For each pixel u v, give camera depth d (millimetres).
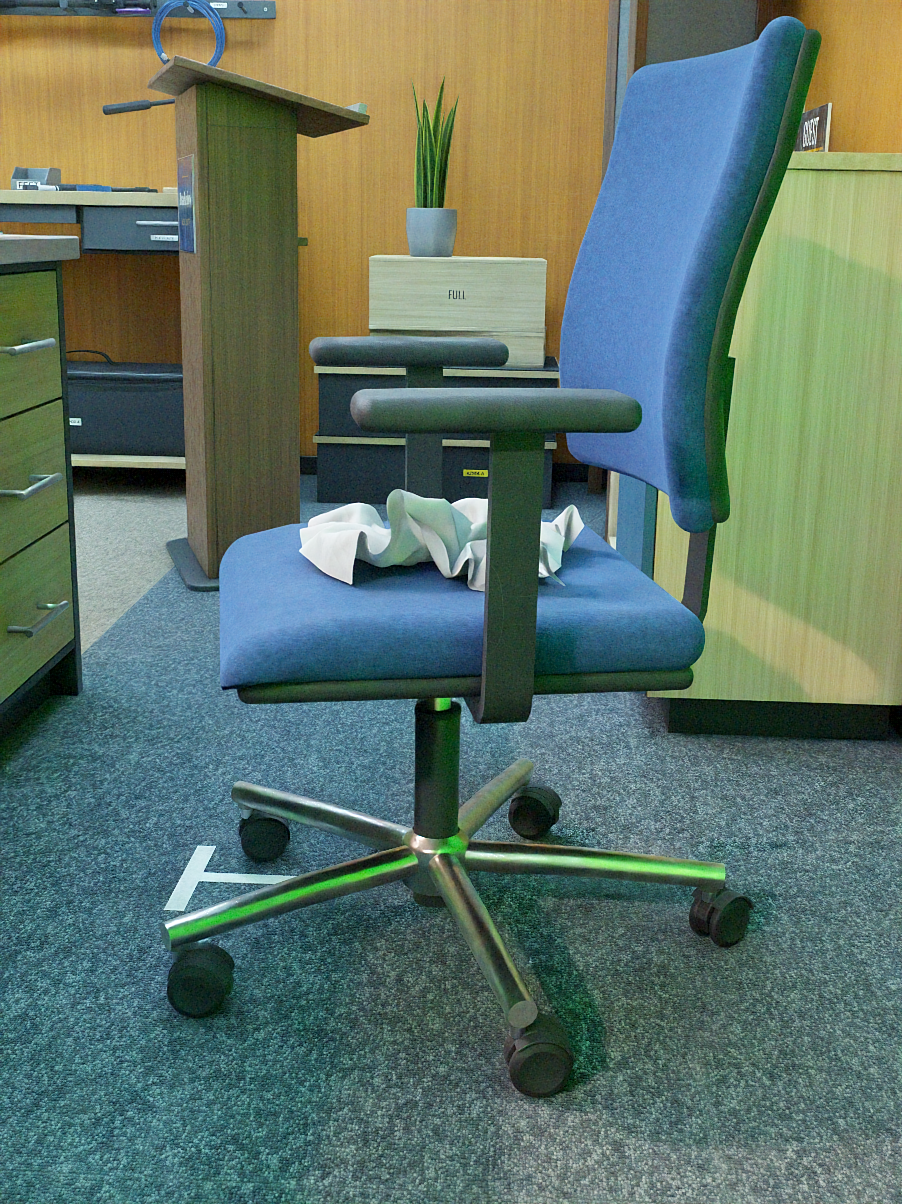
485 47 4248
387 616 1302
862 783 2103
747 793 2057
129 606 2988
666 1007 1486
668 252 1435
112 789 2027
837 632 2211
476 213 4371
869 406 2121
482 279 3994
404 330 4053
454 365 1721
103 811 1951
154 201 3851
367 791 2038
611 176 1633
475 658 1302
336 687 1302
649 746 2237
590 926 1656
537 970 1555
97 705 2376
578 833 1910
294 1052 1393
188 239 3125
